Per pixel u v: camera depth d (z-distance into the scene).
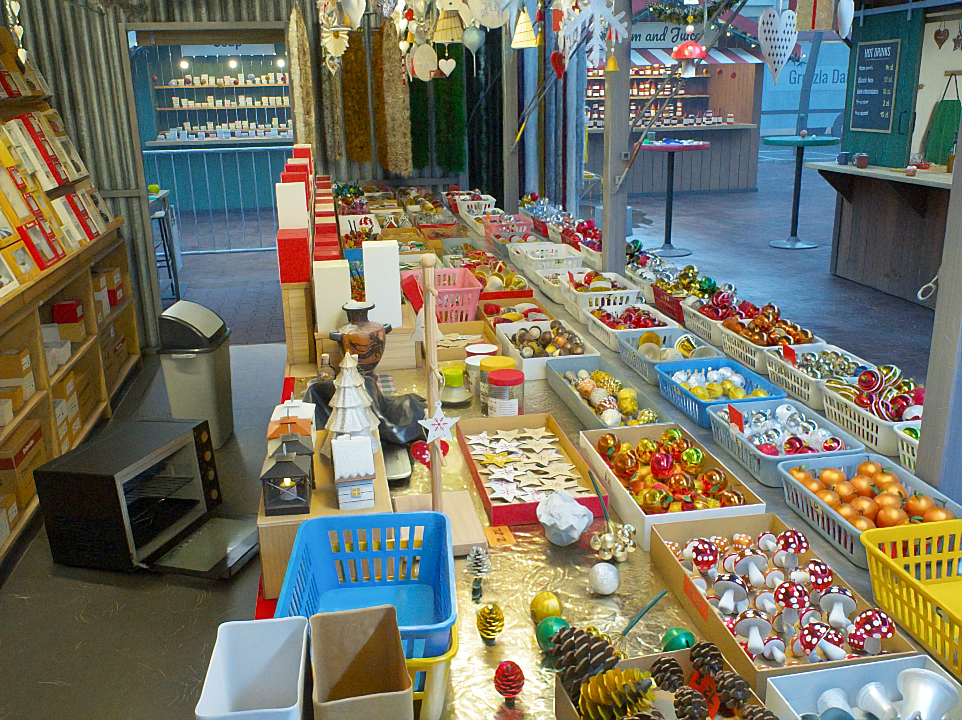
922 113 7.324
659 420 1.668
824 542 1.267
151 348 5.710
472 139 6.310
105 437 3.325
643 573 1.200
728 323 2.296
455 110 5.029
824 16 1.306
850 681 0.918
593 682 0.846
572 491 1.411
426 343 1.241
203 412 4.083
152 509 3.406
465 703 0.954
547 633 1.019
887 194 6.800
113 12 5.182
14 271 3.540
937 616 1.080
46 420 3.669
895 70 6.513
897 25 6.473
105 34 5.197
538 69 6.231
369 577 1.108
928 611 1.090
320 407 1.675
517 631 1.078
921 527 1.131
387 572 1.108
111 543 3.036
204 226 11.224
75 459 3.129
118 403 4.807
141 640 2.708
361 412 1.283
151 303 5.684
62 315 4.287
